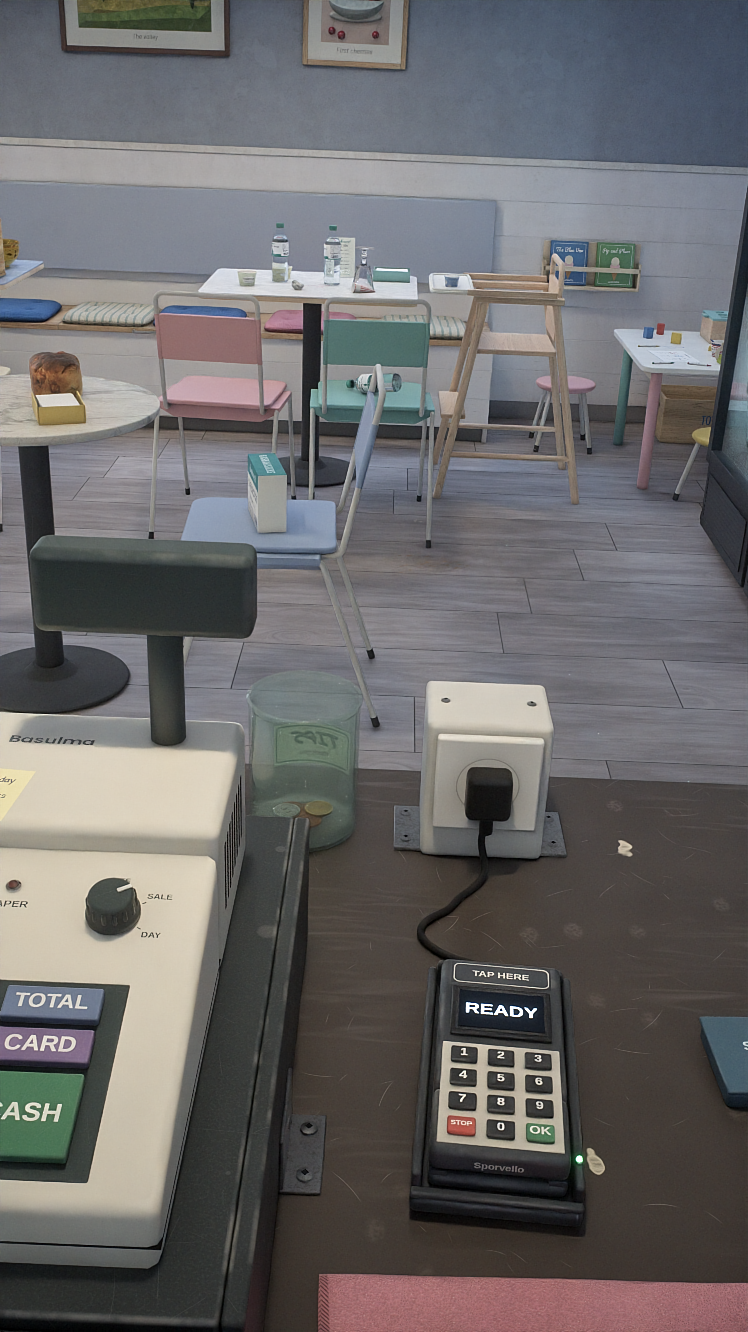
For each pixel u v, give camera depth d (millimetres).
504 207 5737
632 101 5547
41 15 5453
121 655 3551
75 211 5728
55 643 3319
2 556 4210
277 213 5715
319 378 5025
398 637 3733
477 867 1046
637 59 5476
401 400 4410
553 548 4479
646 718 3321
